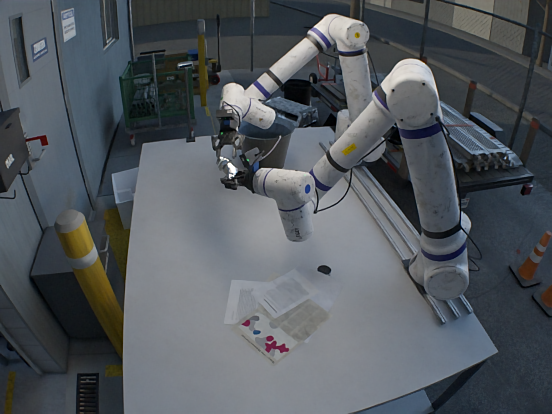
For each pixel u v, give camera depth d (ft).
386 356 3.520
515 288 7.331
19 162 4.364
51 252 5.348
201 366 3.420
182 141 7.495
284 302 4.154
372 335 3.760
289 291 4.289
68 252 4.159
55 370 5.367
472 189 8.213
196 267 4.588
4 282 4.040
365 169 6.589
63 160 7.411
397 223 5.396
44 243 5.514
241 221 5.375
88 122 9.750
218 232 5.161
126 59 17.088
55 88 6.871
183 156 6.958
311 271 4.487
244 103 4.854
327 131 8.022
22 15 4.648
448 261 3.275
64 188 7.356
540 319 6.434
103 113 11.787
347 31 4.485
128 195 9.857
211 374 3.349
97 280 4.604
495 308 6.896
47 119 6.425
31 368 5.375
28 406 4.674
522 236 8.959
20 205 4.967
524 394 4.958
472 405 5.041
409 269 4.439
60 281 5.132
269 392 3.205
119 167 11.232
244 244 4.972
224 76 20.146
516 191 11.013
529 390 5.001
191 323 3.869
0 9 3.778
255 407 3.062
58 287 5.197
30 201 5.378
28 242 5.122
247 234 5.142
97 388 5.333
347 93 5.354
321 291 4.292
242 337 3.746
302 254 4.834
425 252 3.421
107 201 9.995
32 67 5.469
